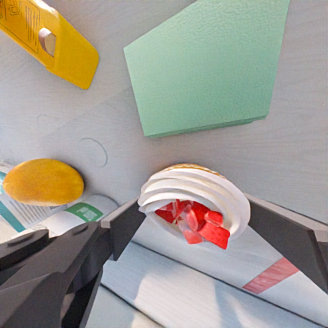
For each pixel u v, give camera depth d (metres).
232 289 0.122
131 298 0.112
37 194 0.102
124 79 0.071
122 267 0.139
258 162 0.063
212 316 0.103
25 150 0.177
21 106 0.127
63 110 0.104
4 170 0.203
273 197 0.068
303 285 0.089
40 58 0.062
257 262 0.096
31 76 0.100
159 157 0.087
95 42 0.067
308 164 0.055
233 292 0.120
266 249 0.087
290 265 0.085
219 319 0.101
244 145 0.062
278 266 0.089
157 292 0.117
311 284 0.085
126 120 0.083
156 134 0.063
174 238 0.128
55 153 0.145
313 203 0.062
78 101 0.093
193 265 0.138
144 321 0.102
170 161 0.085
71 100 0.095
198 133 0.068
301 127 0.050
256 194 0.071
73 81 0.073
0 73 0.115
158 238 0.142
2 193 0.132
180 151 0.078
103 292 0.120
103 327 0.097
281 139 0.055
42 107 0.114
